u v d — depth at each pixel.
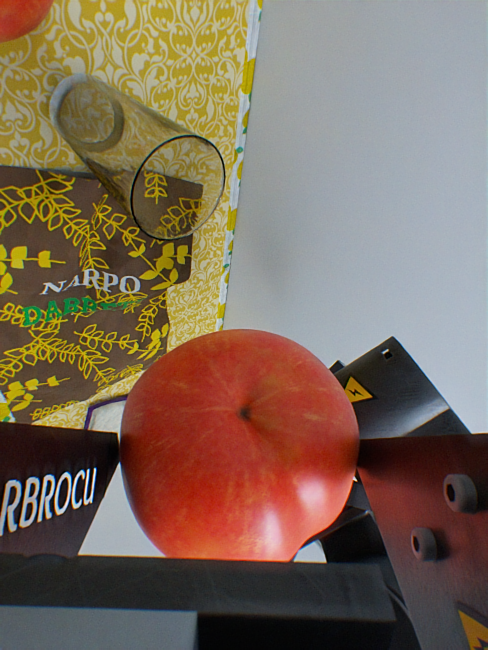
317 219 0.427
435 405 0.204
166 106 0.381
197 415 0.118
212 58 0.380
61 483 0.096
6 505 0.073
